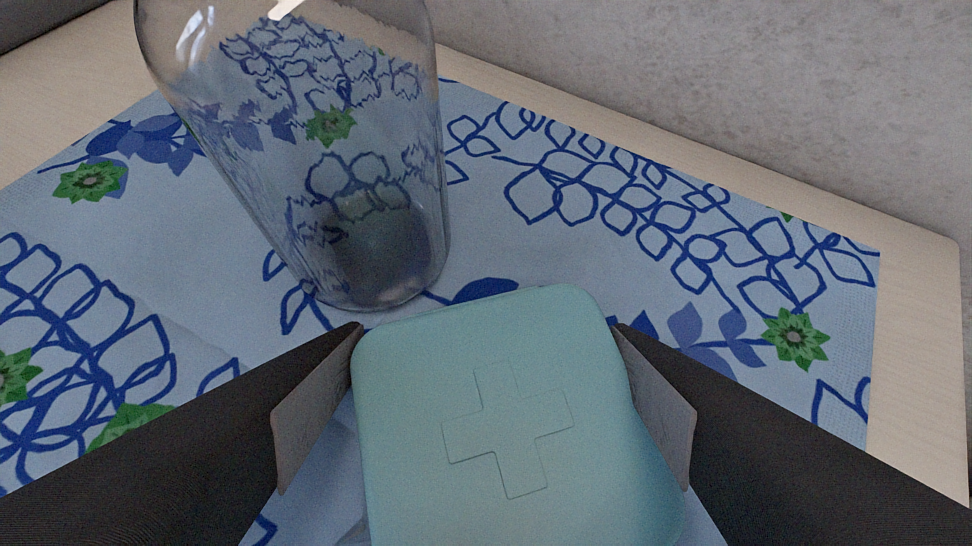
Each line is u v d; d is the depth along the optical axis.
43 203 0.179
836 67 0.175
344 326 0.140
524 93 0.234
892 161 0.191
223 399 0.088
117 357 0.149
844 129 0.190
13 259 0.165
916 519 0.058
